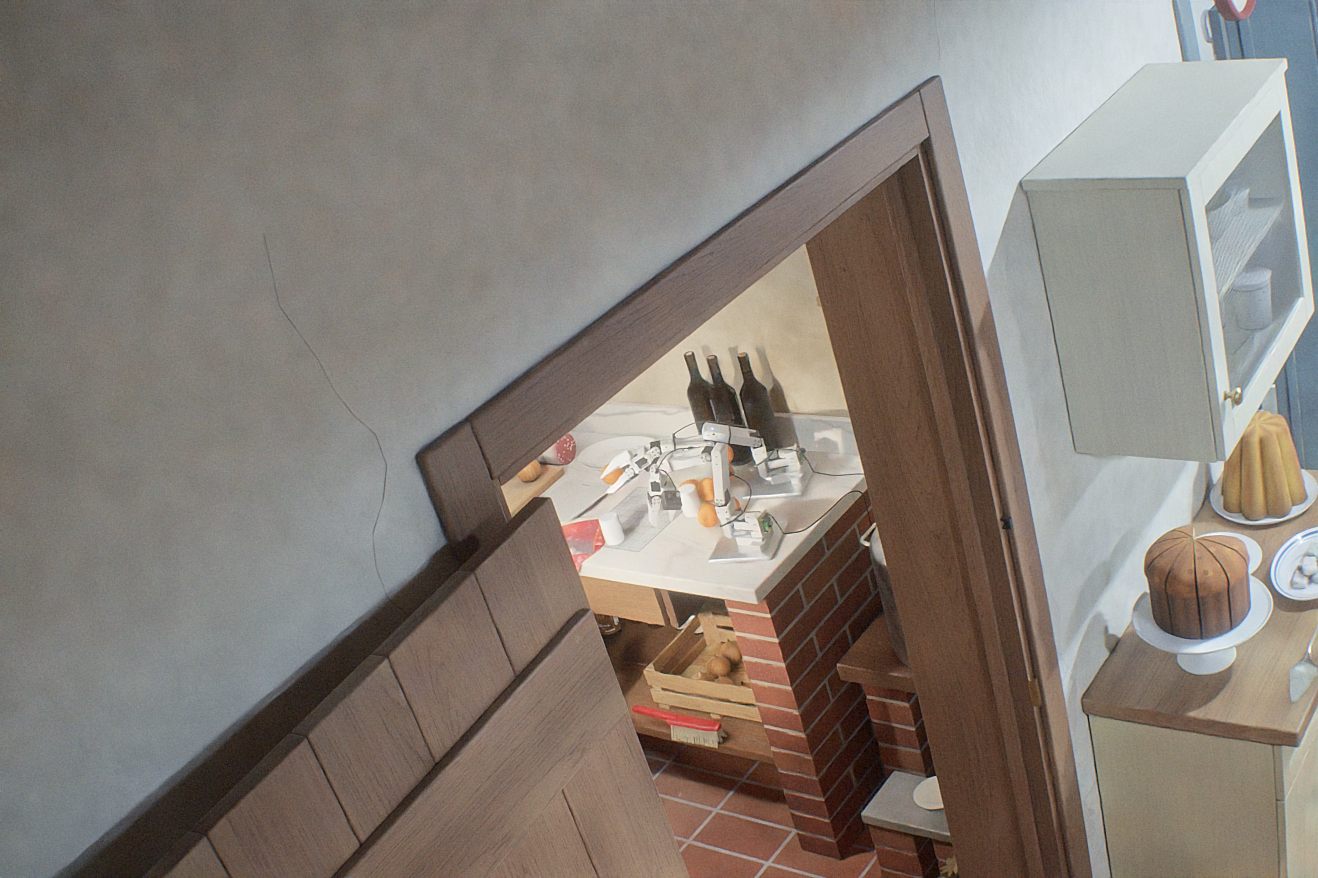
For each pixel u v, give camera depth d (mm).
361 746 1392
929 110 2277
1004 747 2839
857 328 2538
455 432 1589
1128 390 2653
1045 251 2612
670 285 1836
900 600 2805
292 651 1462
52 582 1253
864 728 3964
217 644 1393
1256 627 2746
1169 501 3203
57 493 1253
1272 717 2678
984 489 2551
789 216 2014
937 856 3598
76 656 1275
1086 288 2599
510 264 1653
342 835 1371
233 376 1388
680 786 4402
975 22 2411
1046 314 2665
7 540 1217
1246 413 2675
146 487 1323
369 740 1401
